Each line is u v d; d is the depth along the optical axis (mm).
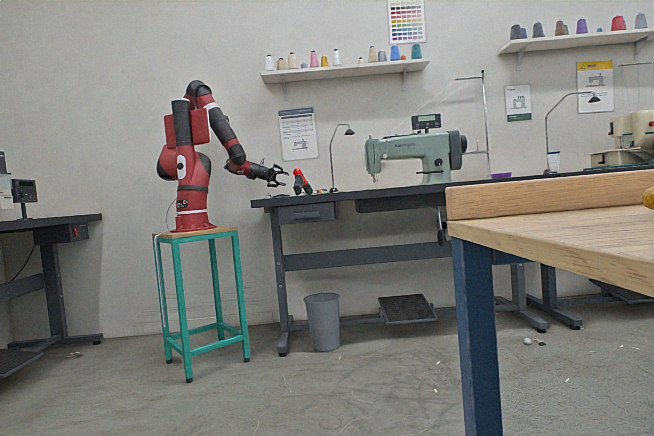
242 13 2360
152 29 2356
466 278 388
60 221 2008
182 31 2360
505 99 2409
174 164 1923
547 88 2414
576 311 2195
